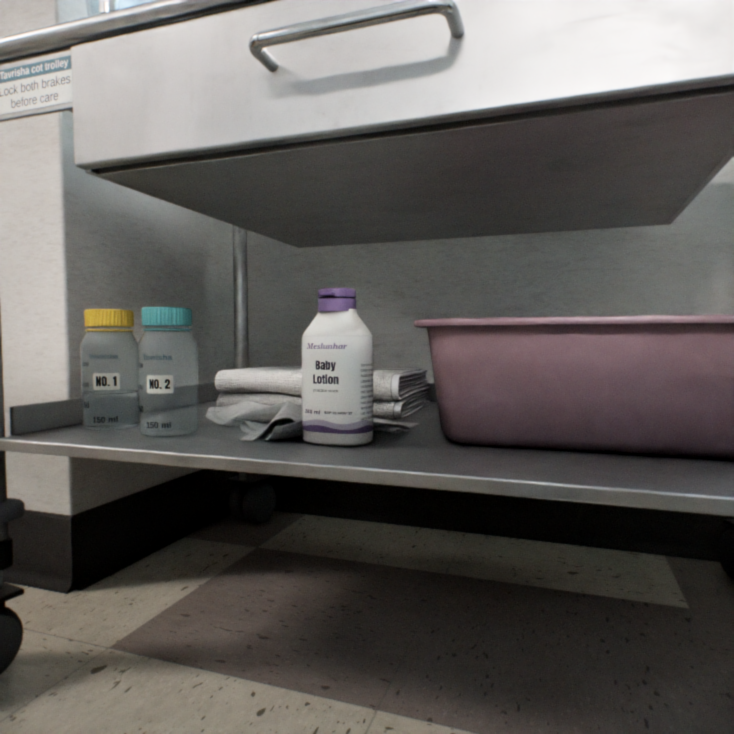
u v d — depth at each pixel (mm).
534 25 354
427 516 979
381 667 558
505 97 362
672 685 530
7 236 742
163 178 514
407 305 977
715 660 572
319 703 503
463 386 484
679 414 437
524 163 470
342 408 493
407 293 976
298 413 541
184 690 522
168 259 898
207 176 507
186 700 508
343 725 475
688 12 326
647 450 451
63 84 493
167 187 544
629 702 505
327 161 465
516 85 359
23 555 755
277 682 534
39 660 572
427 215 664
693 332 423
